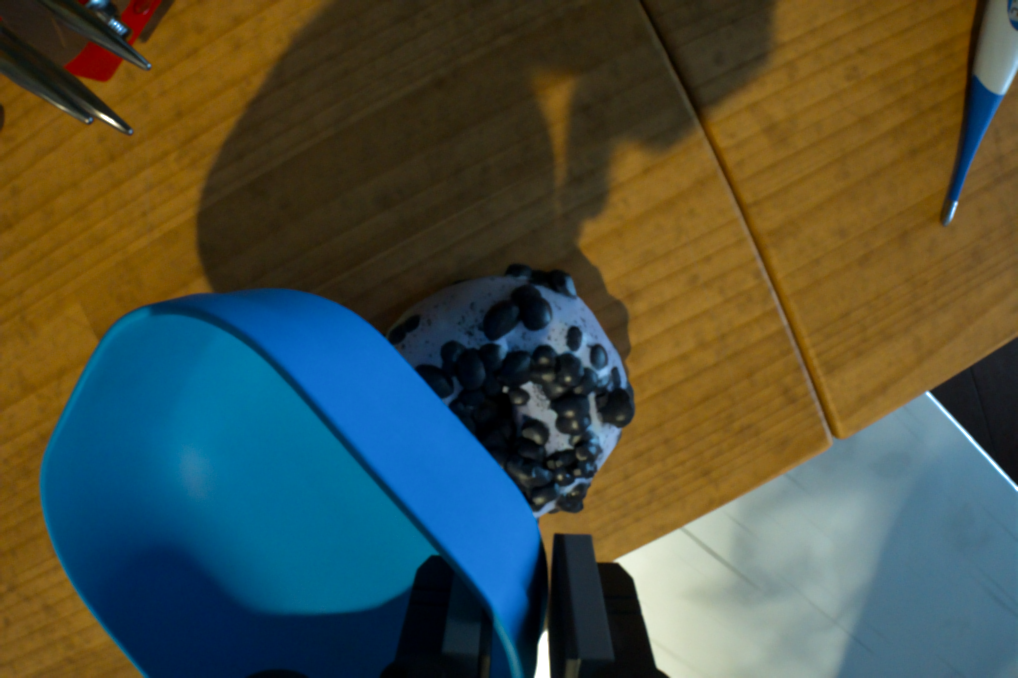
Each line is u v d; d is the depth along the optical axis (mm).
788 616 287
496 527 107
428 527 94
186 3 202
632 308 215
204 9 202
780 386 218
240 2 202
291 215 212
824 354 216
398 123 207
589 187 209
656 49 203
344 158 209
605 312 215
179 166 210
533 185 209
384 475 94
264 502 163
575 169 209
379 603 157
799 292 213
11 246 214
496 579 97
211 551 164
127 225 212
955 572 284
